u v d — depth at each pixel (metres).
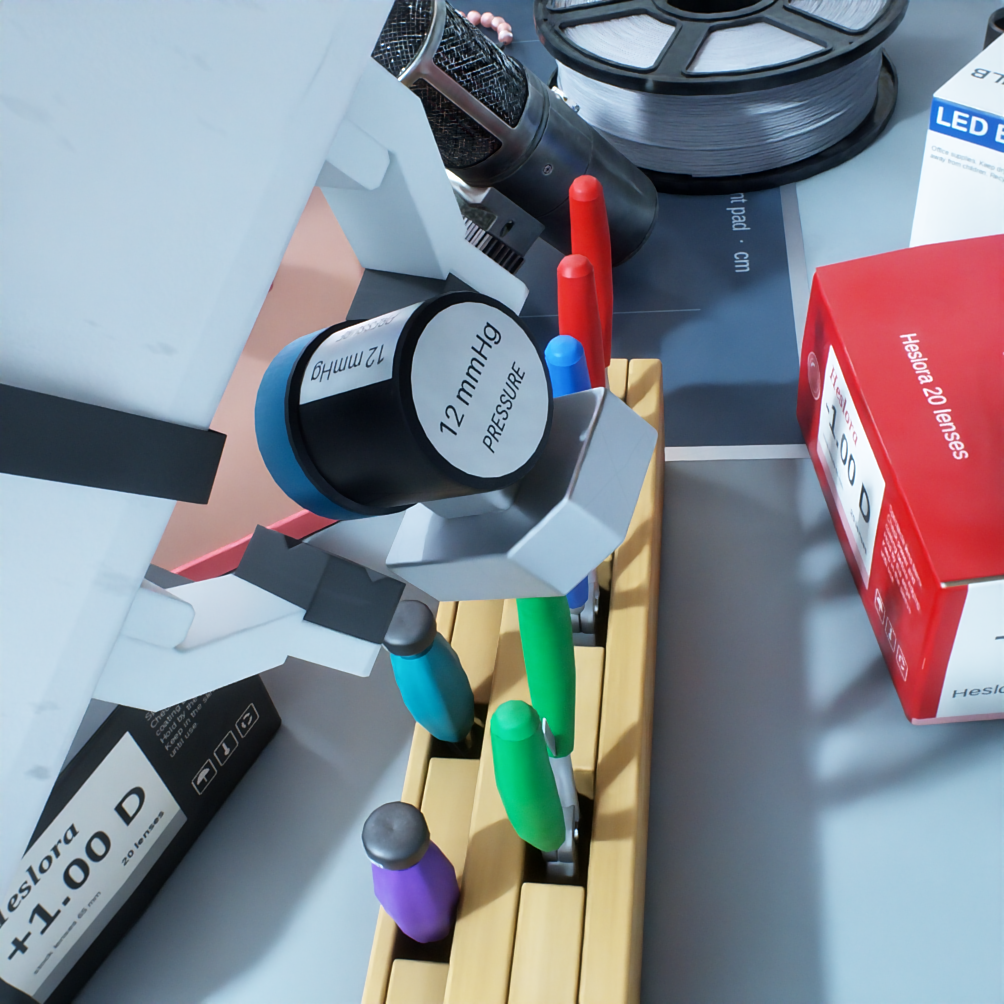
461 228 0.162
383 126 0.147
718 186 0.627
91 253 0.117
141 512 0.128
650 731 0.407
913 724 0.410
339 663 0.164
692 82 0.586
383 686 0.451
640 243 0.582
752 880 0.383
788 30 0.611
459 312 0.144
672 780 0.410
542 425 0.151
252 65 0.125
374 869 0.311
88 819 0.360
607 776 0.350
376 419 0.141
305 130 0.131
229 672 0.151
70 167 0.114
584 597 0.363
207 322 0.128
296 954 0.386
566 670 0.313
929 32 0.713
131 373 0.123
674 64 0.602
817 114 0.619
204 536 0.481
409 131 0.150
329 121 0.134
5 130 0.109
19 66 0.109
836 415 0.441
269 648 0.155
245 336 0.133
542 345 0.569
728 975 0.364
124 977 0.388
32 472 0.113
